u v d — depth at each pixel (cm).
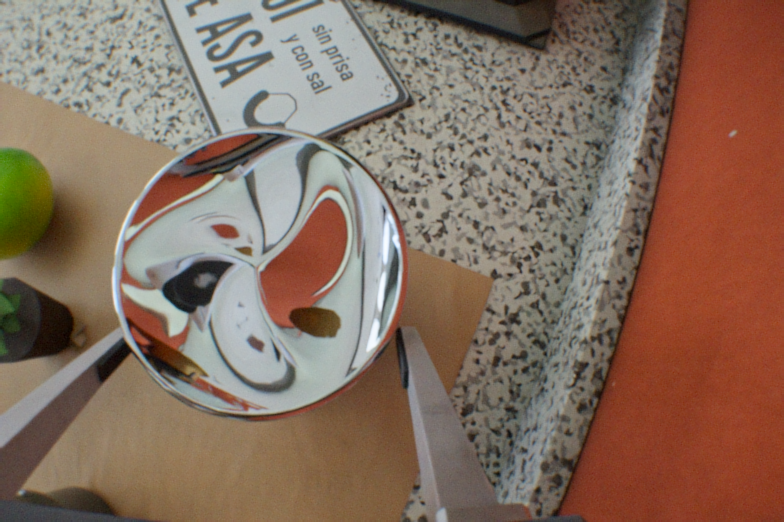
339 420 29.3
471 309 31.3
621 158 30.9
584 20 37.4
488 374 30.5
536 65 35.9
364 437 29.1
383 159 33.3
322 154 16.6
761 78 19.8
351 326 15.9
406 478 28.7
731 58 23.4
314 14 35.5
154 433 28.4
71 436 27.9
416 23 36.1
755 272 16.5
